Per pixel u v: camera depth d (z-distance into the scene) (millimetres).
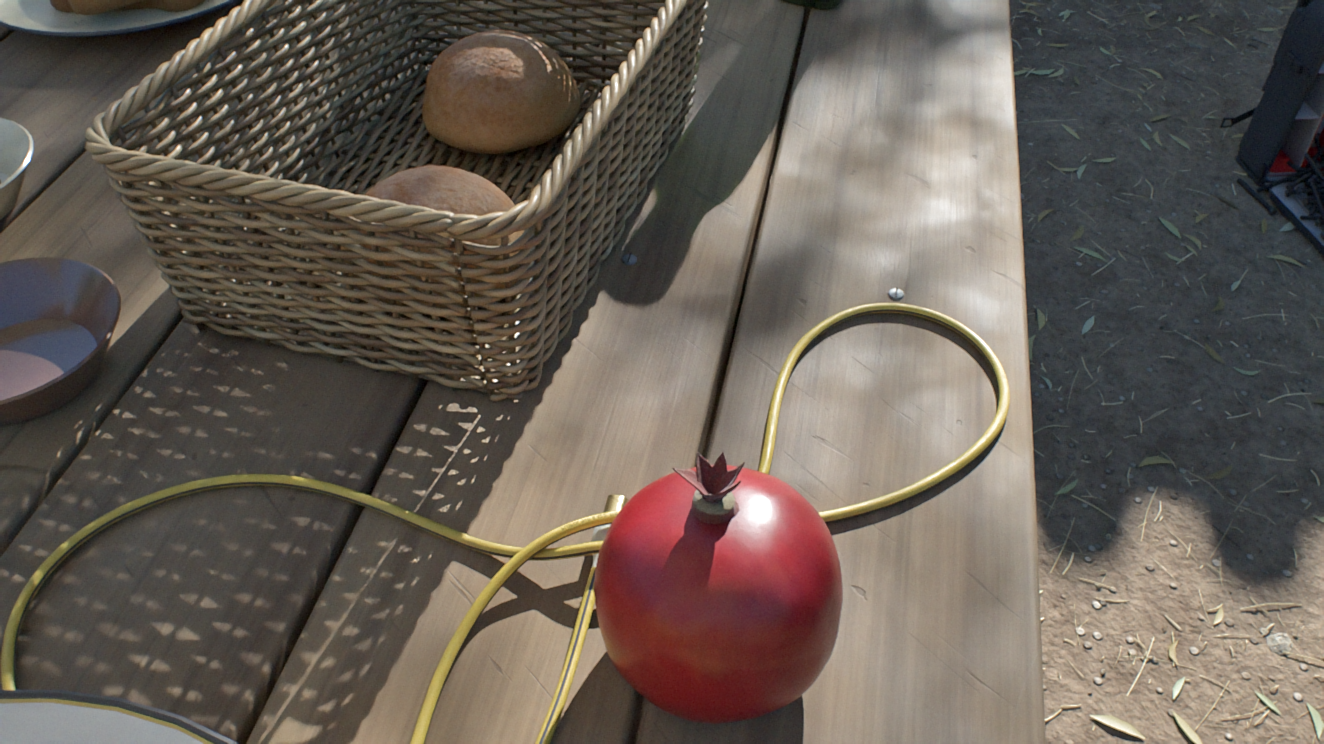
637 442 491
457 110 615
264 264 478
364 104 660
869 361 530
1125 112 2154
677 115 652
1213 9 2482
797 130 677
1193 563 1378
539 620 424
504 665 410
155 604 428
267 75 573
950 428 498
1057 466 1493
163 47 749
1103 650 1287
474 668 409
